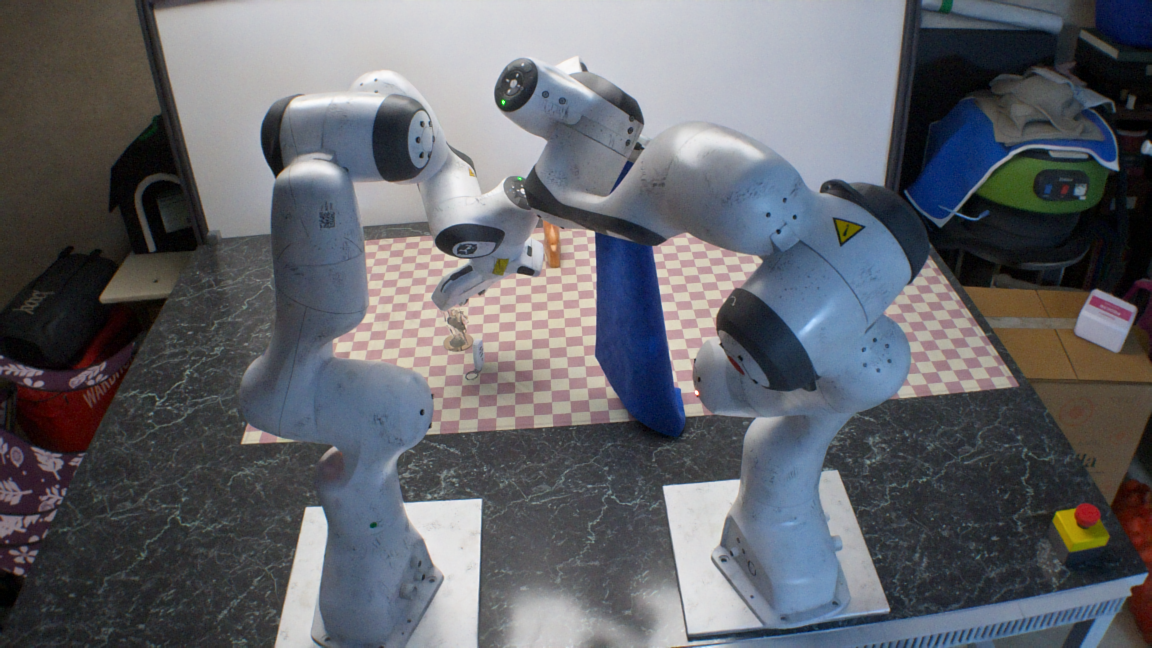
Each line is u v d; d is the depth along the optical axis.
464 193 1.409
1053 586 1.201
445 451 1.521
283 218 0.967
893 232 0.758
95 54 2.611
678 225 0.857
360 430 1.040
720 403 1.074
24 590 1.253
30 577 1.277
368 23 1.924
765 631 1.187
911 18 1.953
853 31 1.997
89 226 2.959
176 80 1.957
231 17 1.886
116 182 2.440
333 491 1.117
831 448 1.485
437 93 2.030
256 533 1.369
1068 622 1.191
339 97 1.022
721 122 2.114
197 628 1.209
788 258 0.771
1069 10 2.714
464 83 2.021
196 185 2.109
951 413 1.539
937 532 1.312
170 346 1.811
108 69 2.645
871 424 1.529
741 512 1.231
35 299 2.501
